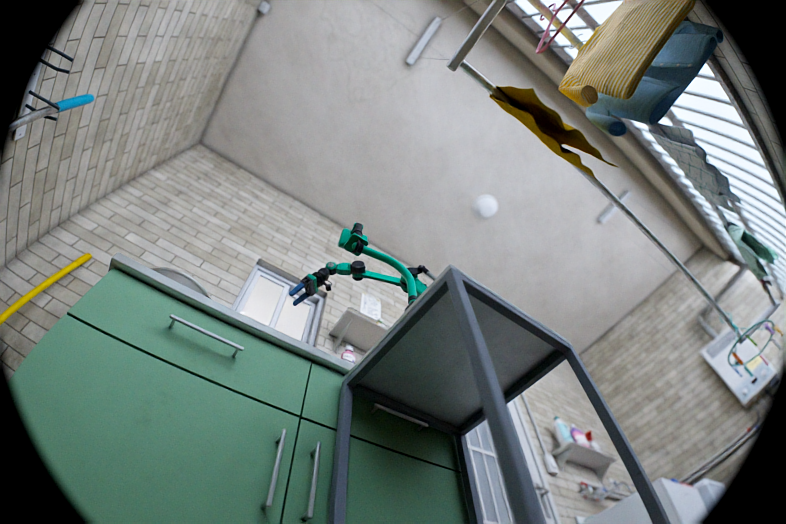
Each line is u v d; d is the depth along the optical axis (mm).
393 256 3036
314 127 2468
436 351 902
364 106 2408
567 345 887
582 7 1323
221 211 2049
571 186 2757
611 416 707
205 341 814
